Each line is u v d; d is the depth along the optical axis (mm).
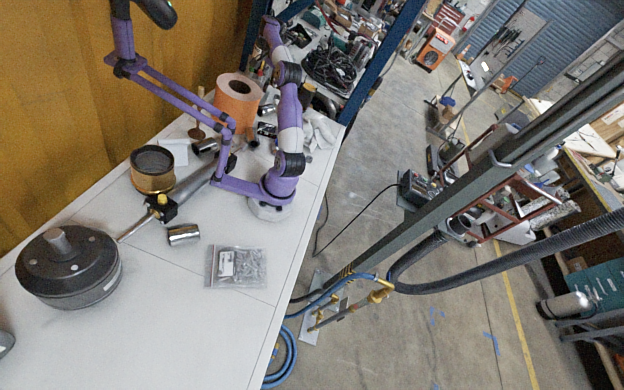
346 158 2833
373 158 3052
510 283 2767
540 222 3013
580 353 2587
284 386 1413
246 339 632
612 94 633
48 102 589
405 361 1781
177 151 798
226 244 746
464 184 940
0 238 621
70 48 561
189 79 1091
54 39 523
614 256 3270
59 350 494
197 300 636
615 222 952
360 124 3382
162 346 560
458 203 988
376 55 1108
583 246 3624
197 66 1091
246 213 831
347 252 2109
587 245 3587
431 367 1836
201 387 548
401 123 3908
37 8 472
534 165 2487
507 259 1239
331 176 2561
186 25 921
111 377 502
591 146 3640
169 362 550
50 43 520
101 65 698
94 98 687
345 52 1566
